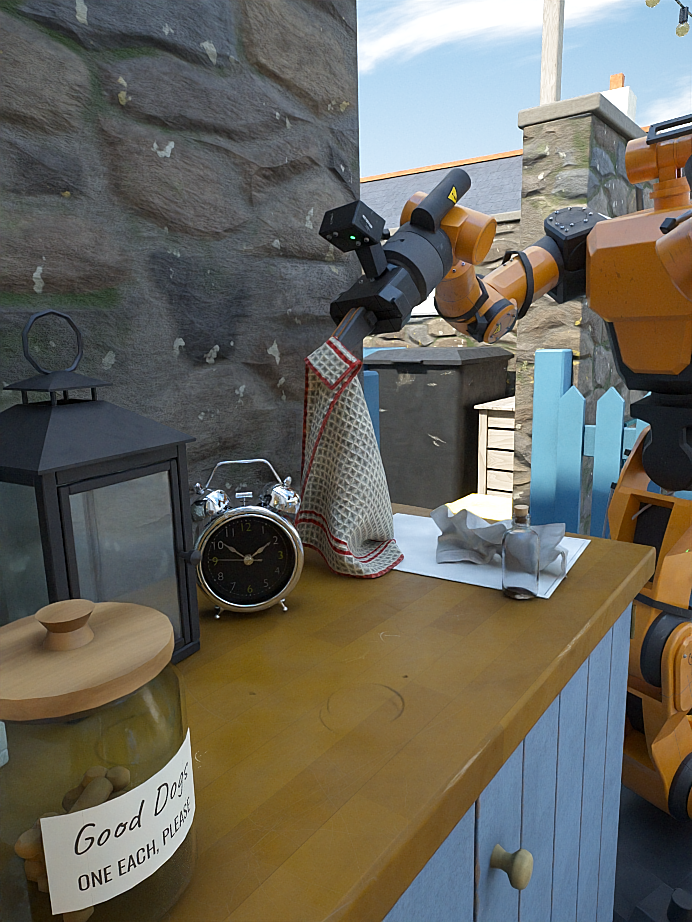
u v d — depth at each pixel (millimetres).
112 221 700
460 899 519
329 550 795
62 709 285
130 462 522
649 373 1102
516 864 547
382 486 819
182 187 766
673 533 1100
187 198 773
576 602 696
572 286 1230
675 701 1113
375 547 871
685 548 1127
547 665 570
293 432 966
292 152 904
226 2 790
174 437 558
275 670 572
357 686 543
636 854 1254
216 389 839
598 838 874
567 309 1947
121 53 689
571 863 777
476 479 3565
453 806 430
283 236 907
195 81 766
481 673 559
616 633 840
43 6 622
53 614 319
